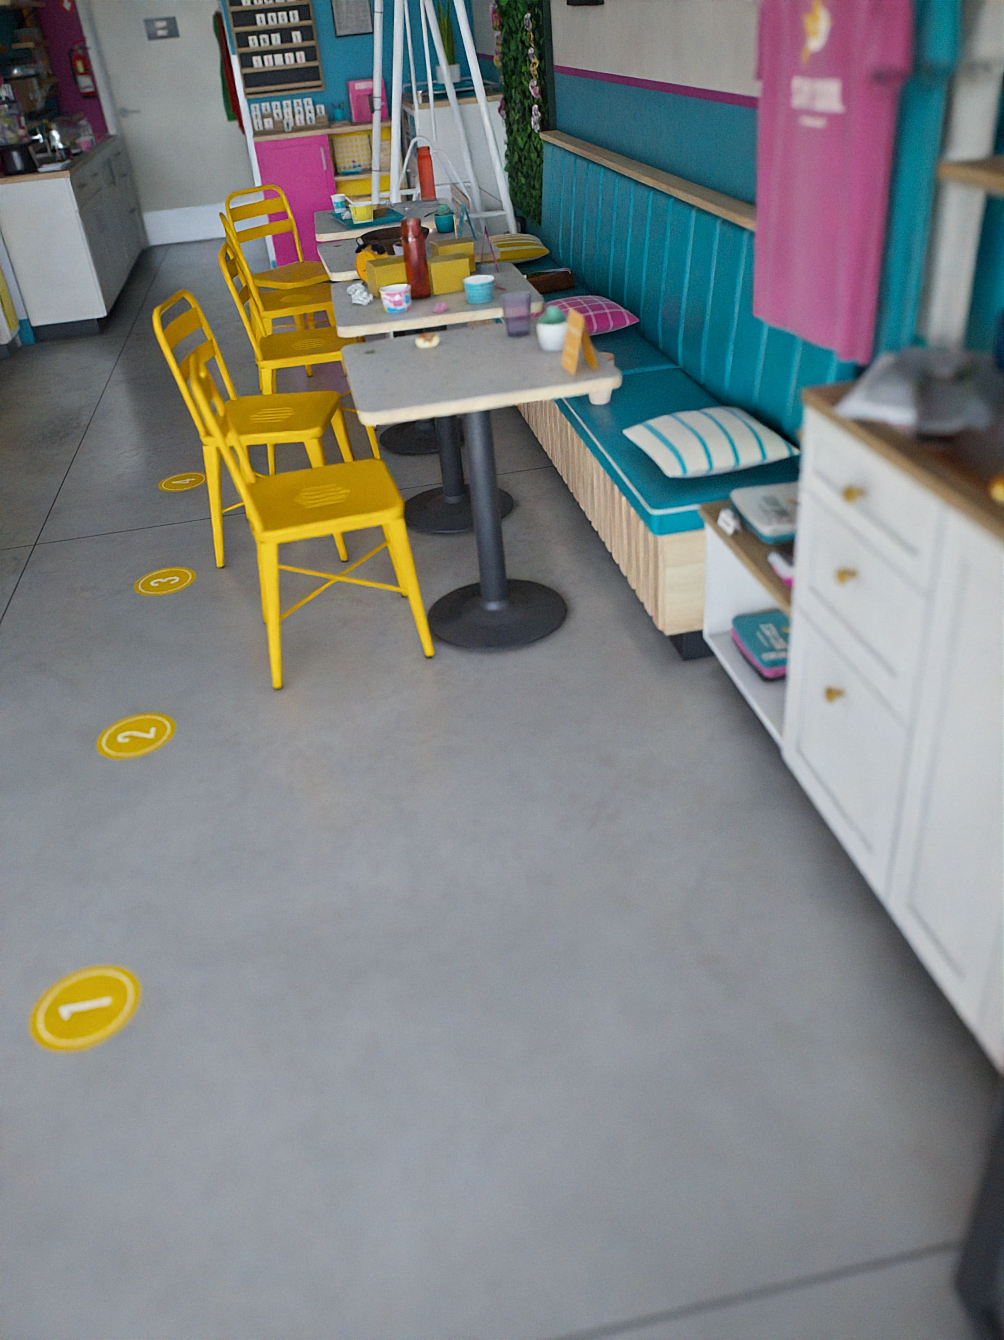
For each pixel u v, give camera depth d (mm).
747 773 2400
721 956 1959
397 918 2110
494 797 2404
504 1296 1479
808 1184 1578
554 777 2447
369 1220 1589
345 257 3962
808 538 1947
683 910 2063
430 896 2154
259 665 2984
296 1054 1854
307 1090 1790
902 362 1755
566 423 3460
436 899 2146
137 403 5195
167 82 8340
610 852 2219
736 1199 1568
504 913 2097
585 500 3376
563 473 3648
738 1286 1464
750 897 2077
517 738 2587
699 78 3251
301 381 5274
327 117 6691
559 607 3075
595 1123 1693
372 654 2983
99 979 2039
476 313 3123
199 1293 1519
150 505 4062
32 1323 1503
